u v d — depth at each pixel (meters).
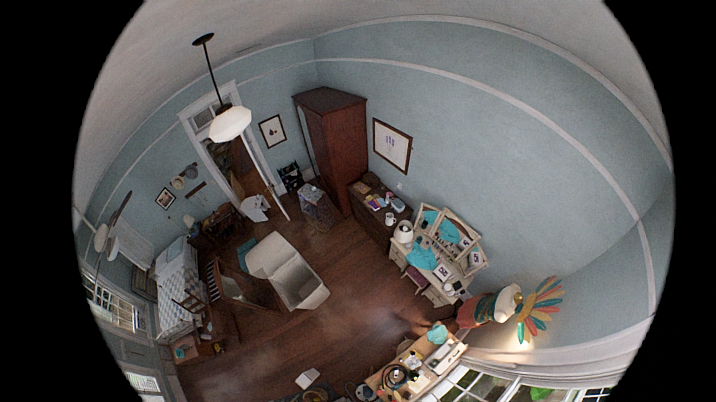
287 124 2.830
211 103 1.650
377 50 1.309
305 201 2.908
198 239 2.250
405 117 1.582
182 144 1.528
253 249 1.480
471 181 1.329
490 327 1.325
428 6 0.534
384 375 1.155
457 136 1.229
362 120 2.061
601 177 0.360
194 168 1.891
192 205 2.163
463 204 1.527
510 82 0.658
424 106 1.328
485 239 1.458
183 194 1.914
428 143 1.528
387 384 1.028
